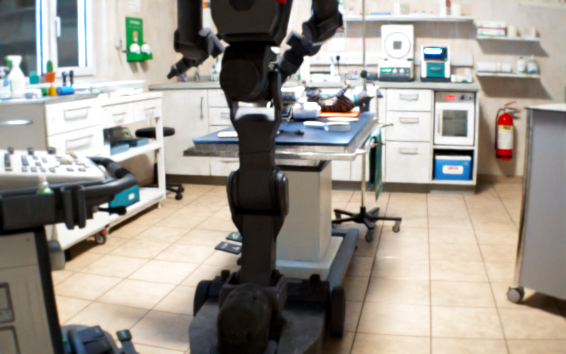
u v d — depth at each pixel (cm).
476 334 203.0
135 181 143.7
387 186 446.2
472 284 252.8
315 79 438.8
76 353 157.9
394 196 432.9
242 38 165.9
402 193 442.5
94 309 231.7
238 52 160.9
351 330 212.9
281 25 164.6
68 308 231.5
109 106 328.0
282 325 182.8
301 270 251.4
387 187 446.4
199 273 276.9
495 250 298.7
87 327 180.5
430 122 421.3
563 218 204.9
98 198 134.9
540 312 216.5
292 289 208.0
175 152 479.7
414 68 473.1
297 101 267.4
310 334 175.9
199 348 167.0
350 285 258.7
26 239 134.4
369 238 320.9
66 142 276.8
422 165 429.0
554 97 446.5
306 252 256.7
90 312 228.5
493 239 318.3
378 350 196.0
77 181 134.1
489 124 466.1
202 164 475.4
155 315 227.8
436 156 431.7
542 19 436.5
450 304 232.3
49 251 148.4
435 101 426.9
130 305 237.3
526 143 215.0
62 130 272.8
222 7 157.7
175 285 261.1
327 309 205.0
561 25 432.8
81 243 323.6
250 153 177.4
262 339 159.2
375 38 476.7
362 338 205.9
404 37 454.1
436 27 461.5
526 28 441.9
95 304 237.0
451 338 201.5
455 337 202.1
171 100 471.6
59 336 143.1
